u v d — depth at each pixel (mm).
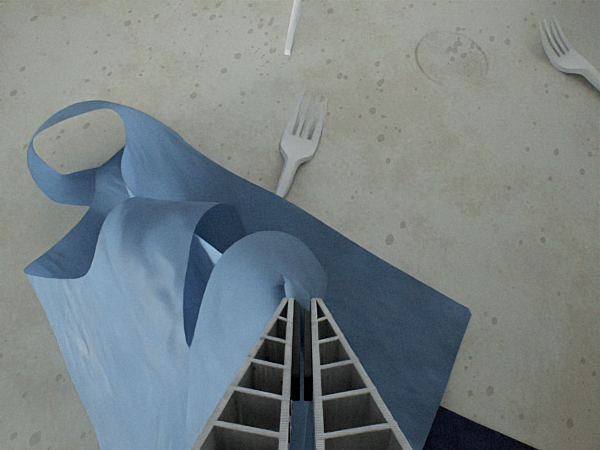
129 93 409
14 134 382
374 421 86
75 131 389
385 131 418
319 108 422
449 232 383
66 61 417
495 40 478
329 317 114
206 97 415
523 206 400
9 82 402
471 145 421
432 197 395
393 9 482
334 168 398
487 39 477
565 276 376
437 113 432
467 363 340
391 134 418
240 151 396
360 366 94
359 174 397
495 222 391
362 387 91
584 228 396
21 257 342
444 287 363
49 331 323
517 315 359
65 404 305
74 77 411
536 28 490
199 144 395
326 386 96
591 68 455
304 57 445
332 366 94
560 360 348
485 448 308
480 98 444
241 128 405
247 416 89
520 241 386
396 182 398
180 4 458
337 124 416
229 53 438
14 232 349
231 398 86
